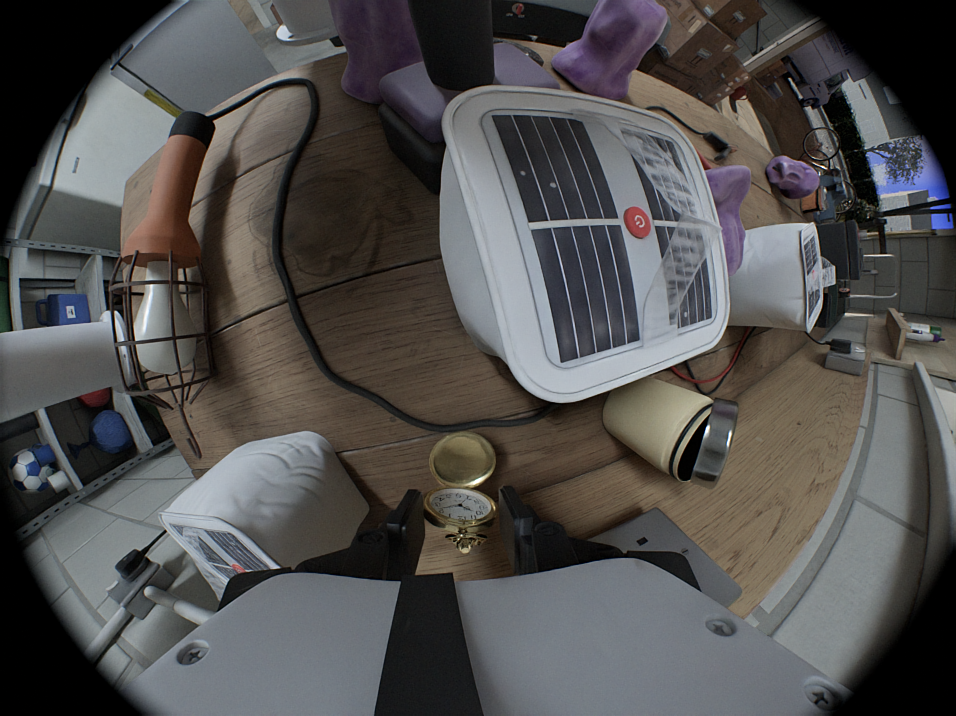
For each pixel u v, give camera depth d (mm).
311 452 149
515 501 87
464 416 187
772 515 88
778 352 281
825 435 109
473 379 180
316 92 85
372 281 148
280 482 109
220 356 134
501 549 158
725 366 240
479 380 181
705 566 69
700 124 139
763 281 138
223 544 65
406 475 193
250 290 129
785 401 196
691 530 119
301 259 133
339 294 146
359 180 125
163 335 76
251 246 120
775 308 137
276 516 89
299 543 93
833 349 183
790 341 291
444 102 65
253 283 128
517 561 68
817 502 67
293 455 134
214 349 131
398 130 85
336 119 101
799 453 117
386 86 57
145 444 406
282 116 86
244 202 106
